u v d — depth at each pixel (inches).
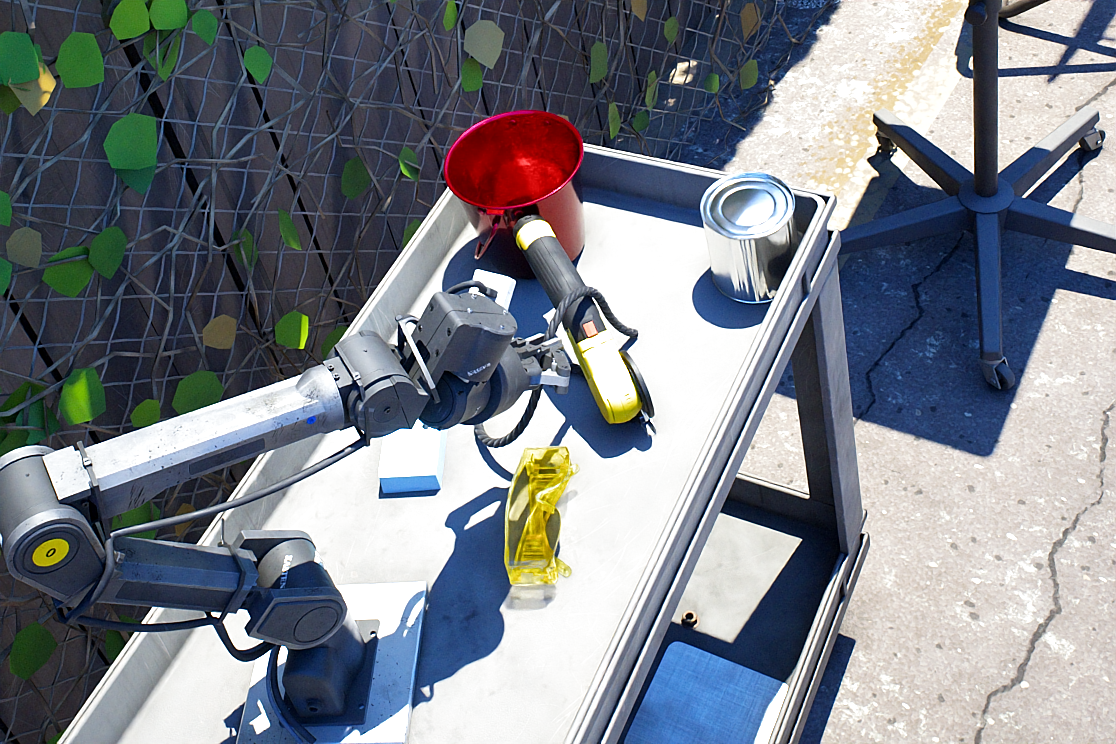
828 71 123.65
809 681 79.25
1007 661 85.84
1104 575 88.44
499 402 54.55
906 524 92.91
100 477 47.13
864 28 126.67
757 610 82.98
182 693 59.19
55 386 66.62
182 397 72.77
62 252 65.24
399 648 58.25
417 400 51.22
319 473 65.42
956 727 83.75
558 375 56.90
